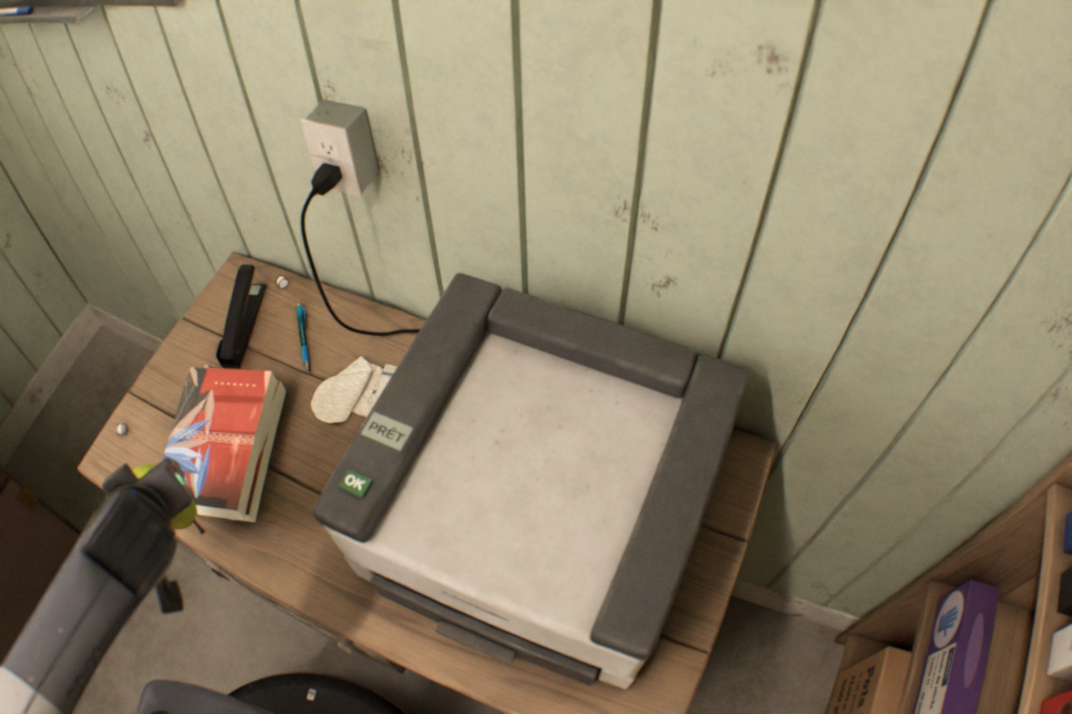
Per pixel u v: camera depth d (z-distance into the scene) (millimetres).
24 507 1144
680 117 683
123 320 1939
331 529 766
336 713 1227
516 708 825
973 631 932
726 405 801
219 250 1308
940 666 953
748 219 749
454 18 690
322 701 1239
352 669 1513
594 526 762
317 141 855
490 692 836
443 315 875
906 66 526
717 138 684
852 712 1195
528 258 958
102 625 464
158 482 621
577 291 970
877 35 517
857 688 1231
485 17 675
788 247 754
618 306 960
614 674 780
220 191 1138
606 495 782
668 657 857
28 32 974
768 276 801
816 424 977
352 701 1242
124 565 488
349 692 1253
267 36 804
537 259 952
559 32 658
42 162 1358
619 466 801
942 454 902
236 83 898
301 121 837
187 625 1552
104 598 470
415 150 879
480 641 822
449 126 821
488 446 817
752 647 1529
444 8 683
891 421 899
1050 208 560
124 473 613
